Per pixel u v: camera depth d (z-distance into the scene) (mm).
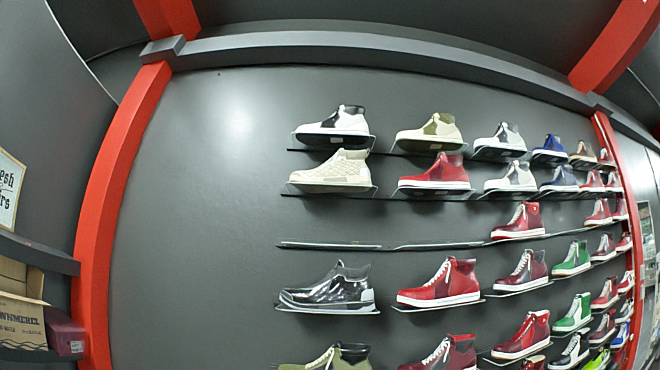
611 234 749
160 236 824
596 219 798
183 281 762
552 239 884
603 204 835
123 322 637
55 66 487
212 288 765
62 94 588
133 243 795
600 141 1191
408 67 1229
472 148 1064
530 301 765
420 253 860
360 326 745
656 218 932
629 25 561
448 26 1398
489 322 740
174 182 925
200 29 1400
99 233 695
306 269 822
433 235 890
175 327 679
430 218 918
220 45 1118
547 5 981
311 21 1422
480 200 946
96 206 725
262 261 823
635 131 1225
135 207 862
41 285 325
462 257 855
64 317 431
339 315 759
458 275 705
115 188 824
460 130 1103
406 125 1092
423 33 1436
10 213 270
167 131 1031
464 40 1458
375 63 1221
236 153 995
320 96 1138
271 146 1015
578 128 1224
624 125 1221
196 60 1150
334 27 1397
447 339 636
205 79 1178
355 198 936
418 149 975
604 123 1145
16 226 308
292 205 916
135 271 746
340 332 734
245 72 1199
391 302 771
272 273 808
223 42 1129
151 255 786
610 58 909
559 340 659
